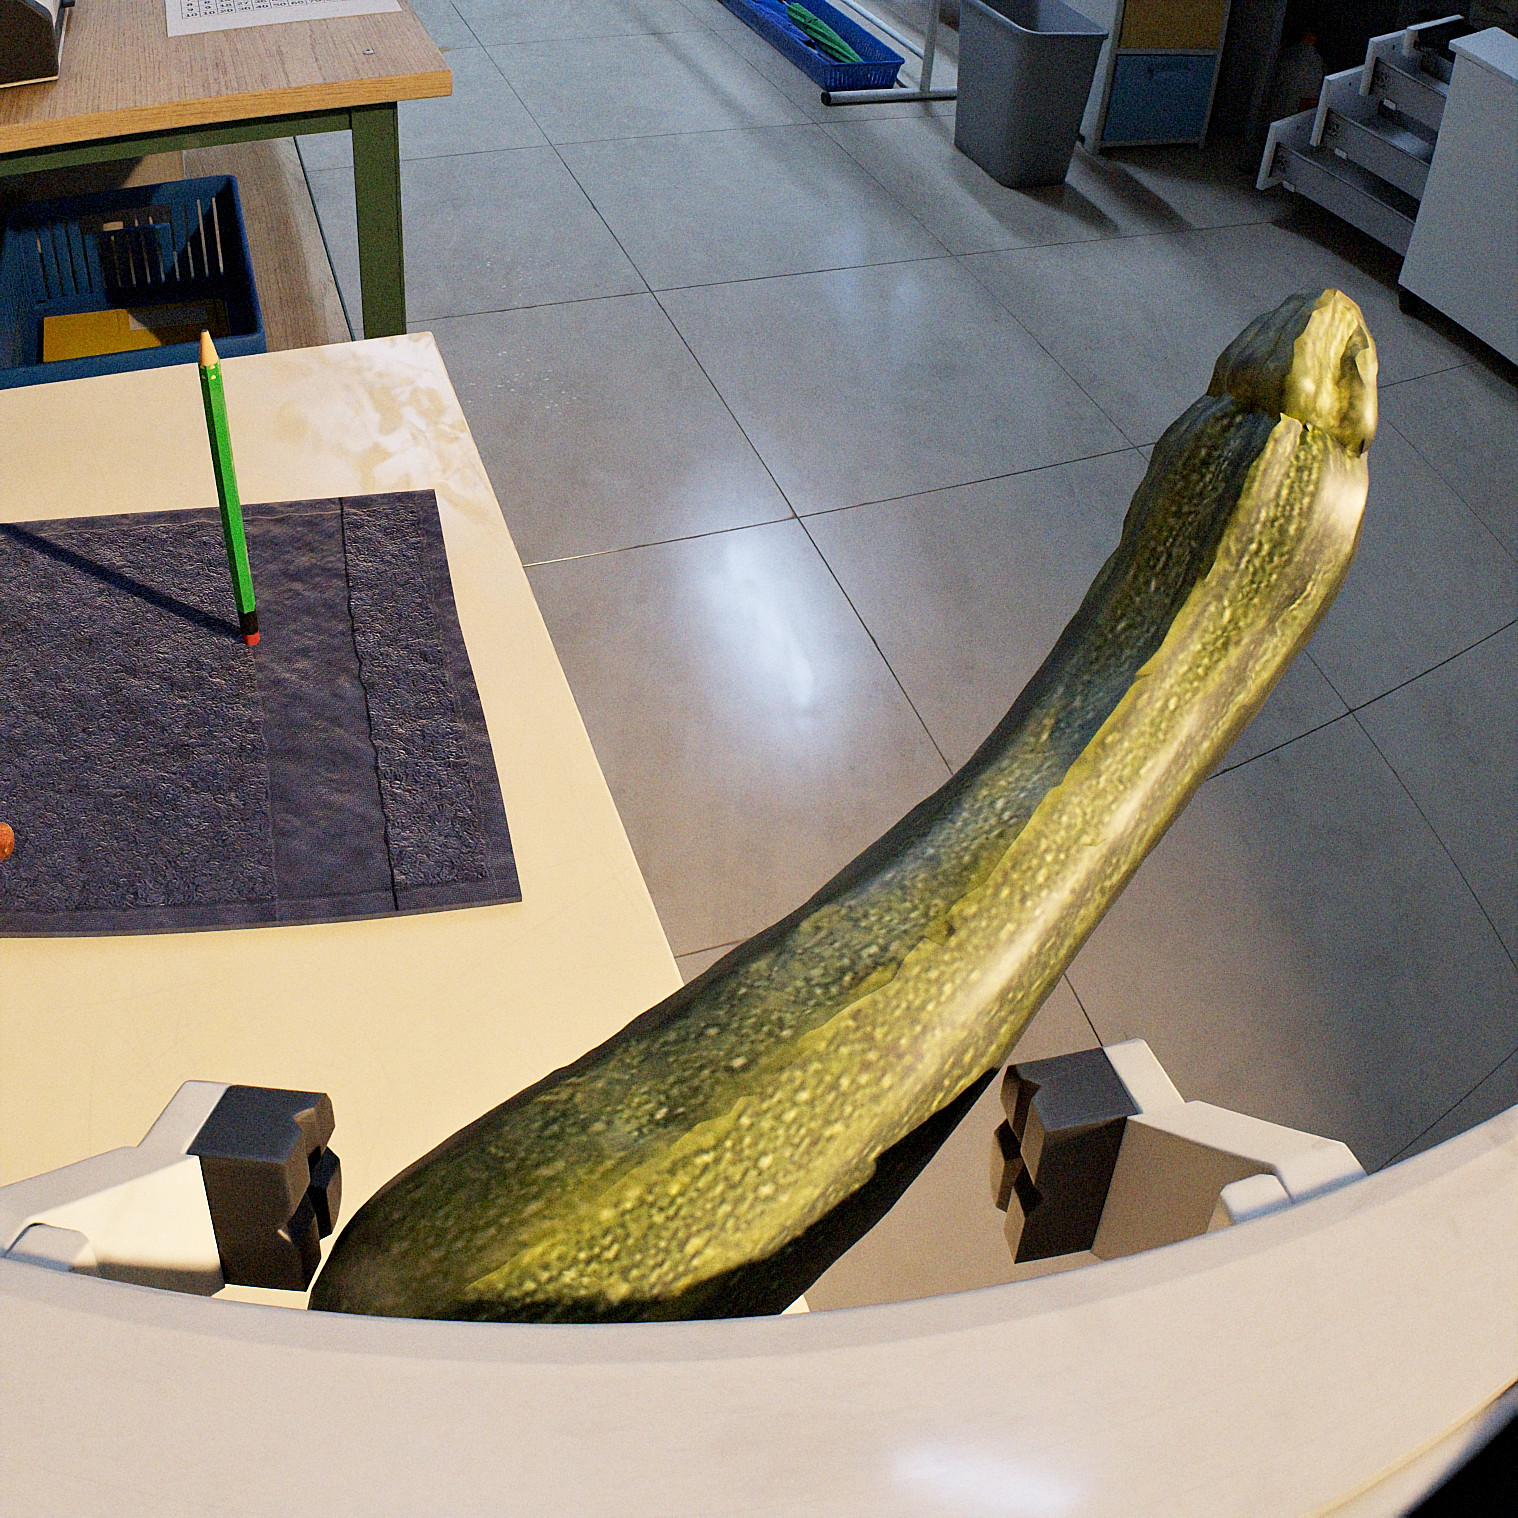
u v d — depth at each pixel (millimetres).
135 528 602
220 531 600
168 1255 99
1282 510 128
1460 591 1516
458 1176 104
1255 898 1170
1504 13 2646
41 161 1097
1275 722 1377
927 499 1775
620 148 2704
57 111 1046
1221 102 2805
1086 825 119
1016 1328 57
